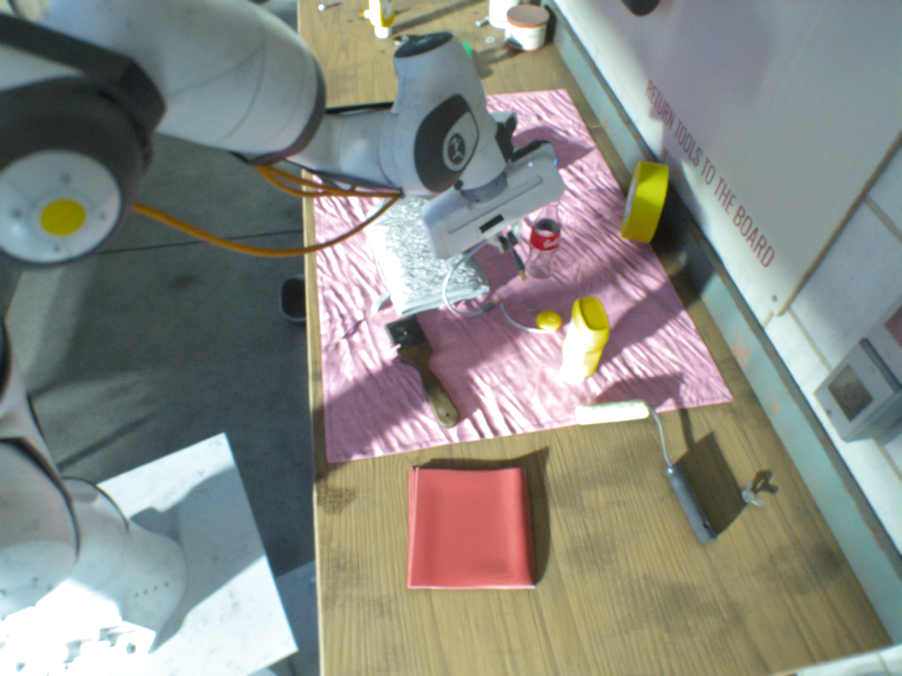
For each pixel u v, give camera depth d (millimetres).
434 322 1000
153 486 862
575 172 1258
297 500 1715
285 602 1531
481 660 690
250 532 823
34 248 320
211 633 743
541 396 914
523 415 893
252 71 407
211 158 2701
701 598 736
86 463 1772
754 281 903
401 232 1092
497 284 1055
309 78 455
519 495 803
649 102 1151
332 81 1469
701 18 945
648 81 1144
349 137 651
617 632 711
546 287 1054
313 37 1609
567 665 688
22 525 453
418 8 1727
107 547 621
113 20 341
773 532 789
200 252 2329
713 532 766
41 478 493
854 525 747
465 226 807
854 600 735
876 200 680
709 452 861
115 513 650
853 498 746
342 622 713
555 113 1394
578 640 705
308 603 1530
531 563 752
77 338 2060
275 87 426
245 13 405
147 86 356
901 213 649
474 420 886
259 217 2459
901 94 613
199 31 373
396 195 648
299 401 1920
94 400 1907
